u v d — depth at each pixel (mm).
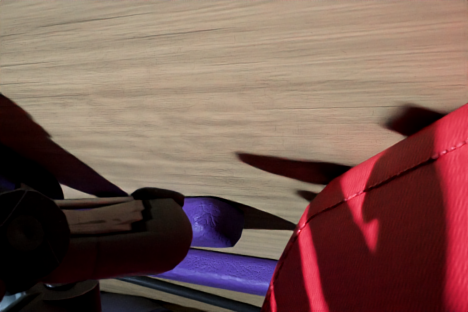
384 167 195
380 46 161
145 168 306
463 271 139
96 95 239
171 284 621
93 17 186
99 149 298
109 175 334
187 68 200
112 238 171
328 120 207
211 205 315
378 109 192
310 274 224
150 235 174
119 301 785
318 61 175
